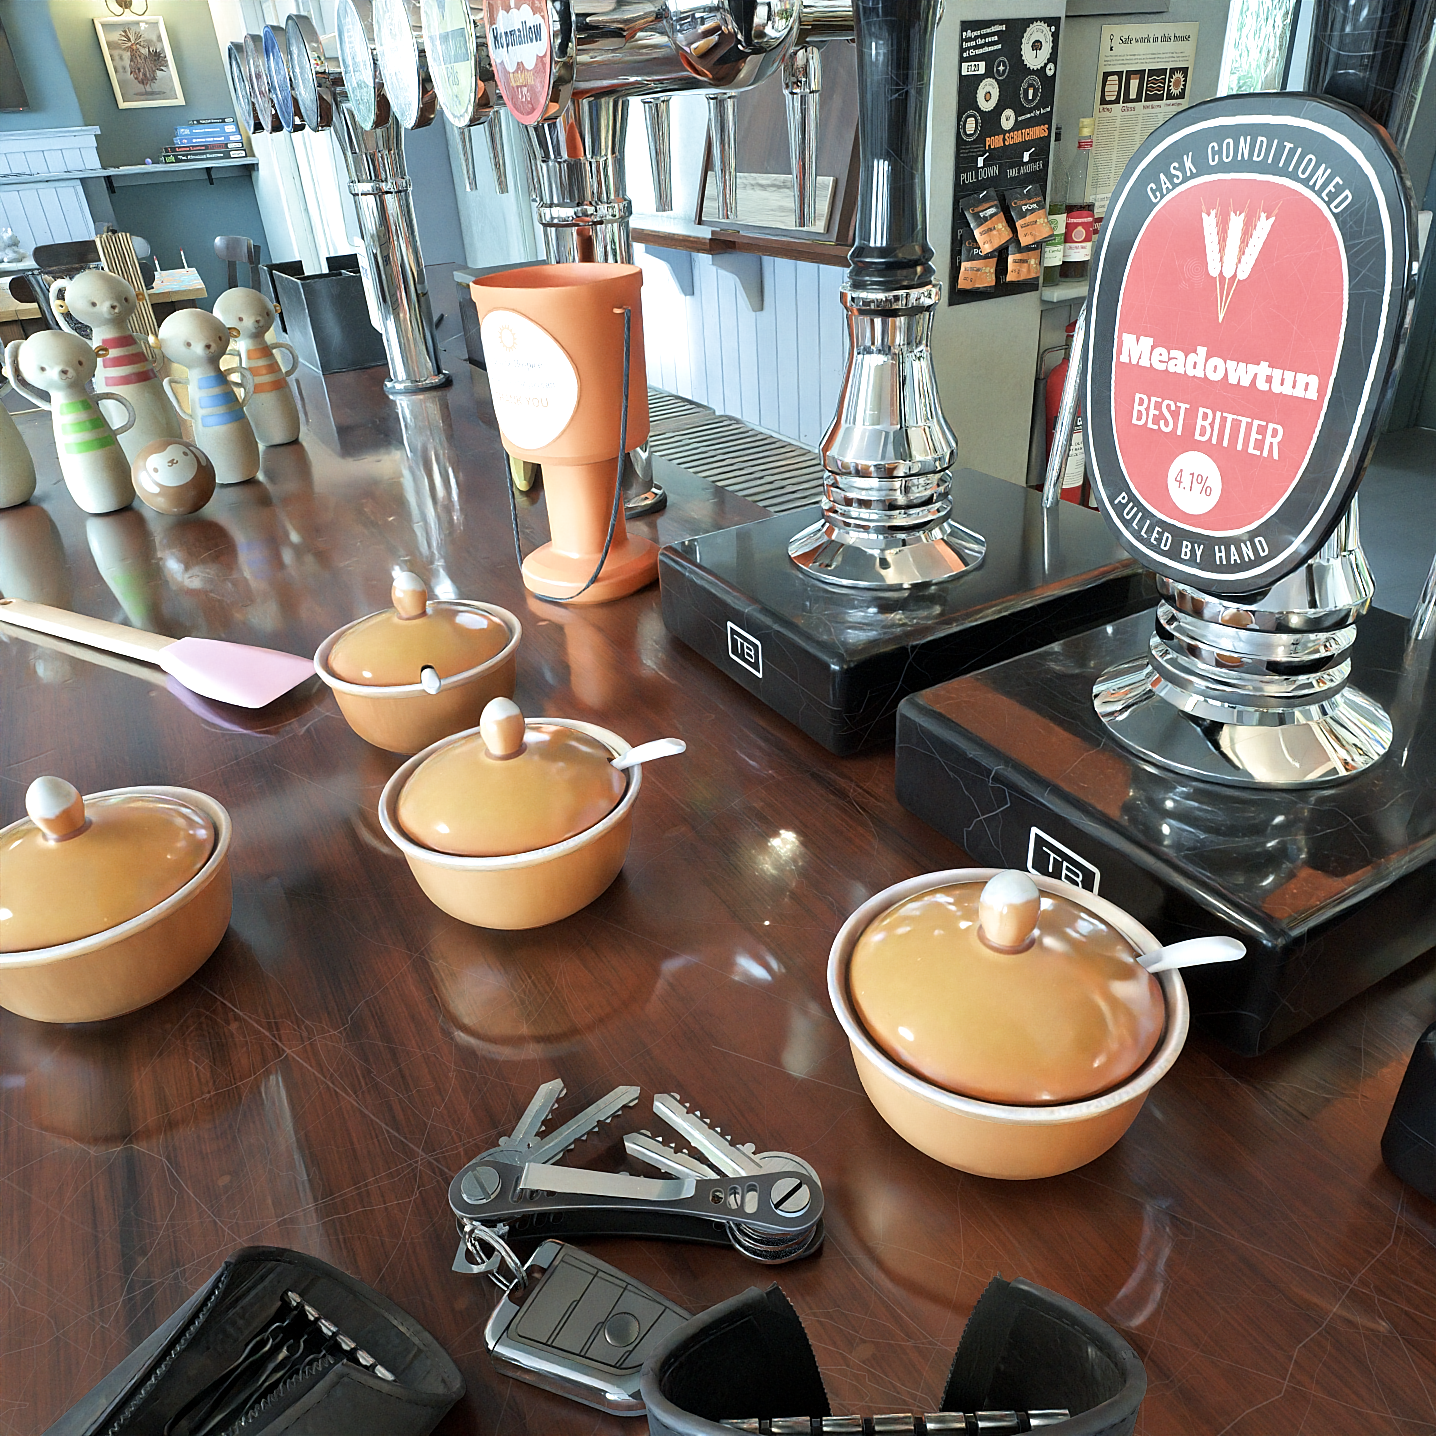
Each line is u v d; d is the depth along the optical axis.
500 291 0.592
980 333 2.325
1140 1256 0.286
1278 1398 0.254
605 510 0.675
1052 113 2.184
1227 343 0.321
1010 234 2.193
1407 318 0.278
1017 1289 0.169
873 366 0.514
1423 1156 0.287
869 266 0.495
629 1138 0.317
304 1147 0.332
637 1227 0.297
